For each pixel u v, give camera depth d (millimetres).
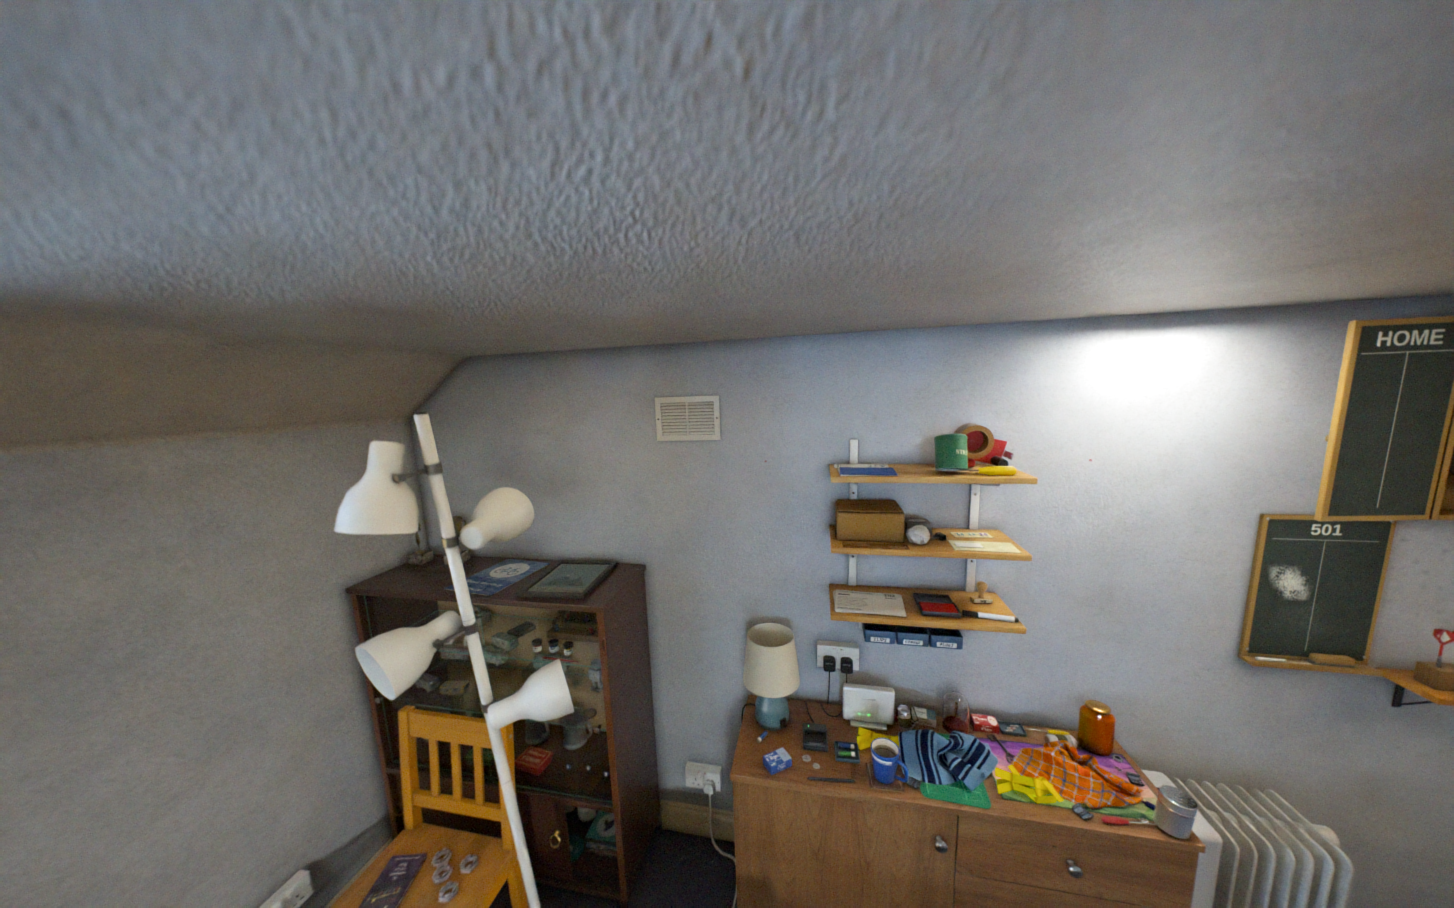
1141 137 340
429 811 1786
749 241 543
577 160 342
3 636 959
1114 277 813
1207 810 1313
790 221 483
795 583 1661
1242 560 1350
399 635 907
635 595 1680
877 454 1525
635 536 1771
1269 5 222
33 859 995
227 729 1322
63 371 914
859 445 1533
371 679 928
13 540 972
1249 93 291
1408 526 1253
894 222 498
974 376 1424
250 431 1375
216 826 1297
